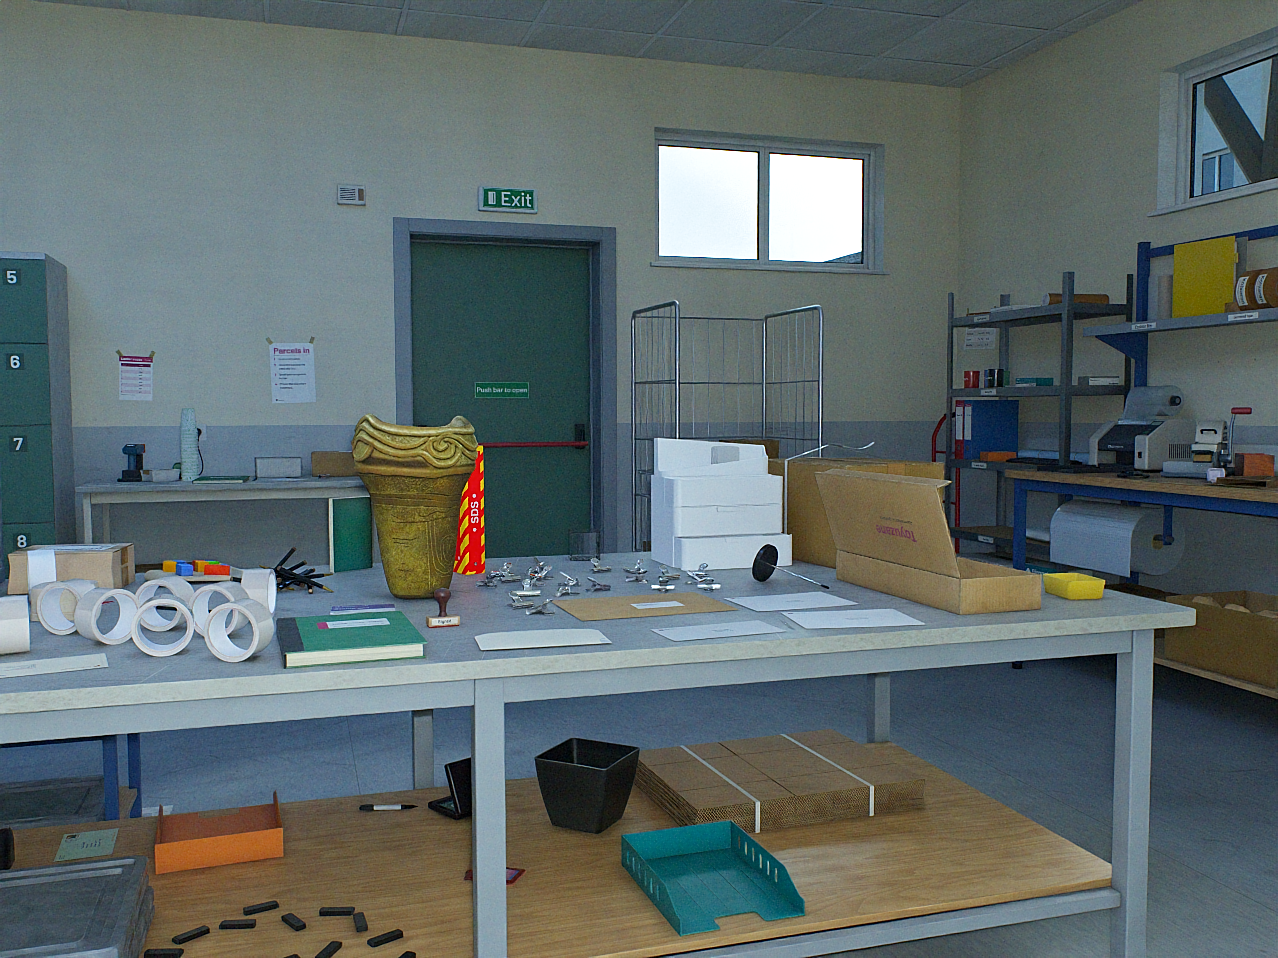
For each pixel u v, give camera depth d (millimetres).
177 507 5443
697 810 2496
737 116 6172
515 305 6077
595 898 2208
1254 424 4614
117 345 5320
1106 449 4931
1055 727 4110
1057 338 5790
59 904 1965
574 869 2348
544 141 5864
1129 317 5230
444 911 2153
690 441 2910
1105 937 2482
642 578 2573
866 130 6408
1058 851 2435
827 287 6395
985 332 6386
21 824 2779
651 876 2191
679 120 6075
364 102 5586
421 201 5697
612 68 5948
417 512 2284
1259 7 4546
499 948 1871
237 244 5451
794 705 4425
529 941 2031
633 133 6003
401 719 4241
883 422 6554
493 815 1854
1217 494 3858
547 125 5864
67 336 5199
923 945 2448
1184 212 4950
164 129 5324
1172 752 3809
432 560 2313
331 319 5602
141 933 1993
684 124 6084
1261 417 4580
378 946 2014
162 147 5326
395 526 2293
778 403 6349
